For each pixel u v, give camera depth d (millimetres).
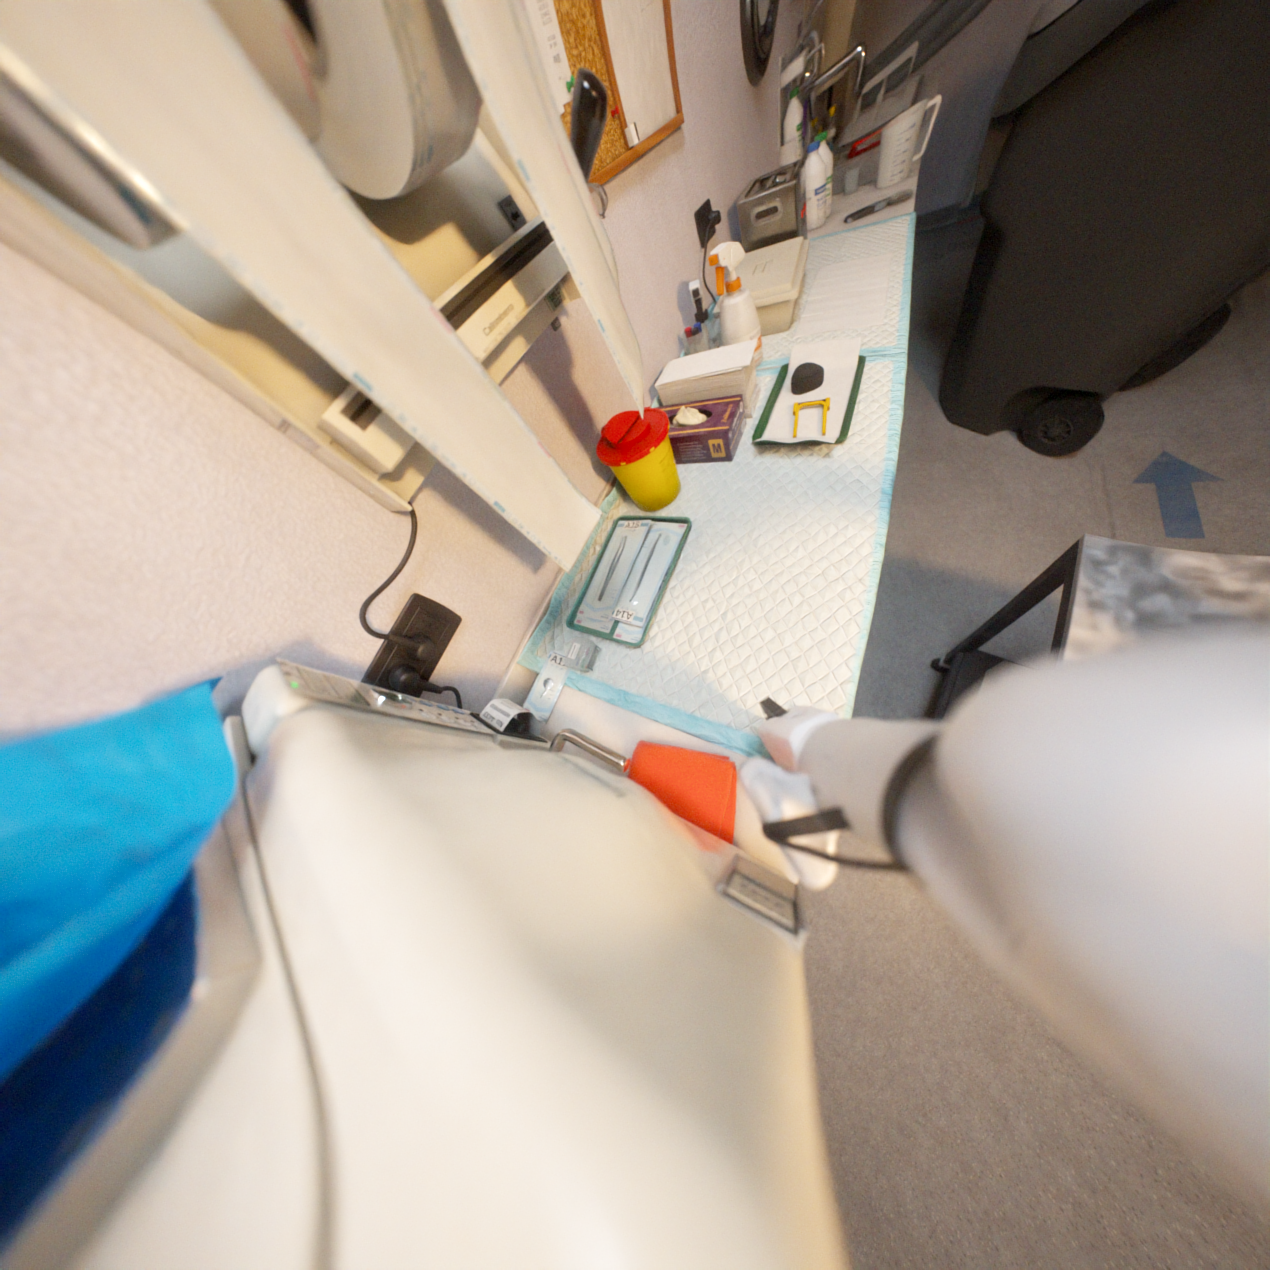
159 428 202
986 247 893
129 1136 80
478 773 181
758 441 620
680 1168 52
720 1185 51
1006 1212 569
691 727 463
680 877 181
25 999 92
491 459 279
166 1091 83
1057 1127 576
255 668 291
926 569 1200
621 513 719
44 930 122
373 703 273
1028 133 696
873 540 460
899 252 736
